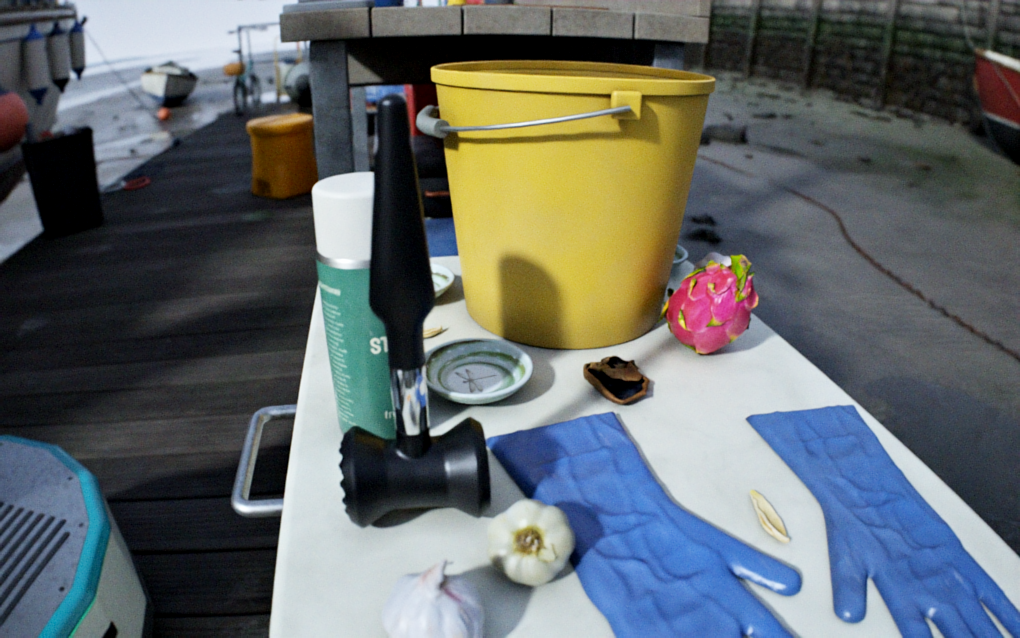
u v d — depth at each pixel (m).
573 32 0.797
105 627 0.614
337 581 0.333
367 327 0.400
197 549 0.992
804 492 0.399
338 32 0.736
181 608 0.870
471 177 0.537
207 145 4.745
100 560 0.649
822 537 0.359
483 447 0.358
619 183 0.498
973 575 0.303
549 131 0.475
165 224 2.744
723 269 0.521
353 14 0.730
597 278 0.543
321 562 0.345
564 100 0.459
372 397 0.424
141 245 2.472
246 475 0.426
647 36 0.815
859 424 0.455
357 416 0.433
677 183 0.532
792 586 0.317
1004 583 0.301
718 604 0.308
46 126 4.201
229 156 4.243
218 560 0.974
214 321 1.808
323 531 0.369
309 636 0.297
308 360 0.563
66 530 0.670
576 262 0.533
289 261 2.271
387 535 0.368
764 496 0.398
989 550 0.329
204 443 1.269
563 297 0.553
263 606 0.895
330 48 0.765
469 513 0.366
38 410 1.334
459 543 0.364
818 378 0.537
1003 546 0.329
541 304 0.561
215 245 2.449
